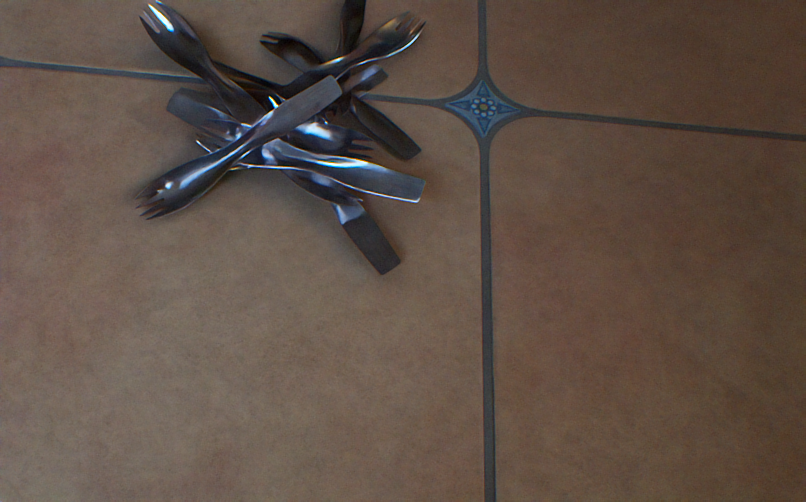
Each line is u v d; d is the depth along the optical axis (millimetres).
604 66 694
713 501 526
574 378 565
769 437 545
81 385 567
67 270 608
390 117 671
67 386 566
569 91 682
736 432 547
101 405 560
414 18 721
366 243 603
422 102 680
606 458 540
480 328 584
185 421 554
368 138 609
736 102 675
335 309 591
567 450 542
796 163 646
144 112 676
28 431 552
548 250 612
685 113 670
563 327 583
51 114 676
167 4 731
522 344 577
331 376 568
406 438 547
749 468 536
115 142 662
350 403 559
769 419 551
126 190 641
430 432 549
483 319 588
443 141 659
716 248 611
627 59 697
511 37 710
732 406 555
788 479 532
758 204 629
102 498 531
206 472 538
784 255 608
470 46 705
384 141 651
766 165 645
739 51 700
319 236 620
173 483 535
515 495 529
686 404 556
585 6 725
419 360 573
